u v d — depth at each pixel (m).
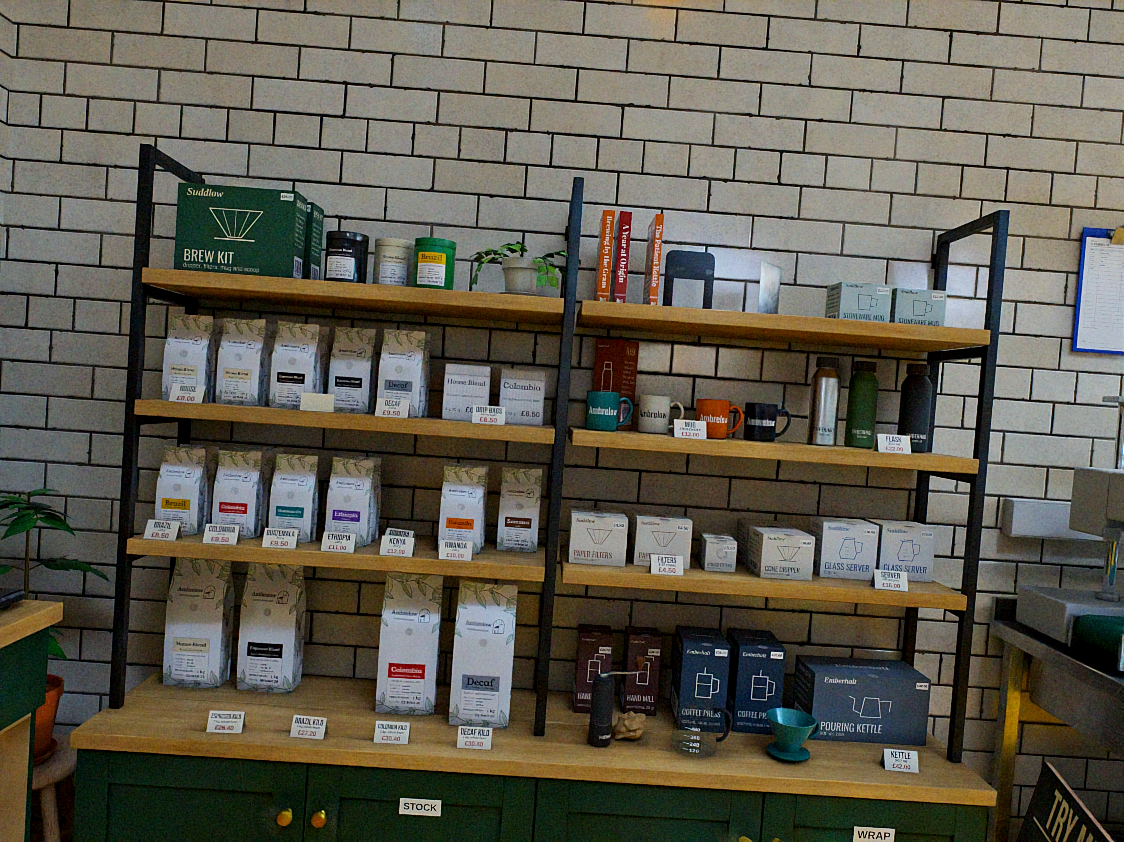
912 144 2.220
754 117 2.211
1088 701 1.940
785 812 1.824
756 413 2.061
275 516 1.989
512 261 2.015
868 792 1.816
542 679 1.935
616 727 1.949
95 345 2.202
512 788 1.813
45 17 2.173
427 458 2.226
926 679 2.045
